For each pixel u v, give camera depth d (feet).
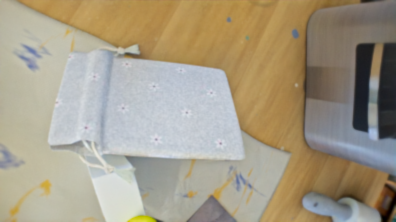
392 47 0.797
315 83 1.182
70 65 0.742
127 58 0.828
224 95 0.825
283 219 1.327
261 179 1.211
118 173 0.599
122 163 0.654
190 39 0.980
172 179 1.024
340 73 1.059
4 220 0.783
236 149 0.710
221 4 1.012
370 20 0.913
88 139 0.598
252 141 1.156
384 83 0.806
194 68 0.872
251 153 1.163
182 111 0.740
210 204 1.112
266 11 1.103
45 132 0.813
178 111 0.736
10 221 0.792
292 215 1.352
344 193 1.536
